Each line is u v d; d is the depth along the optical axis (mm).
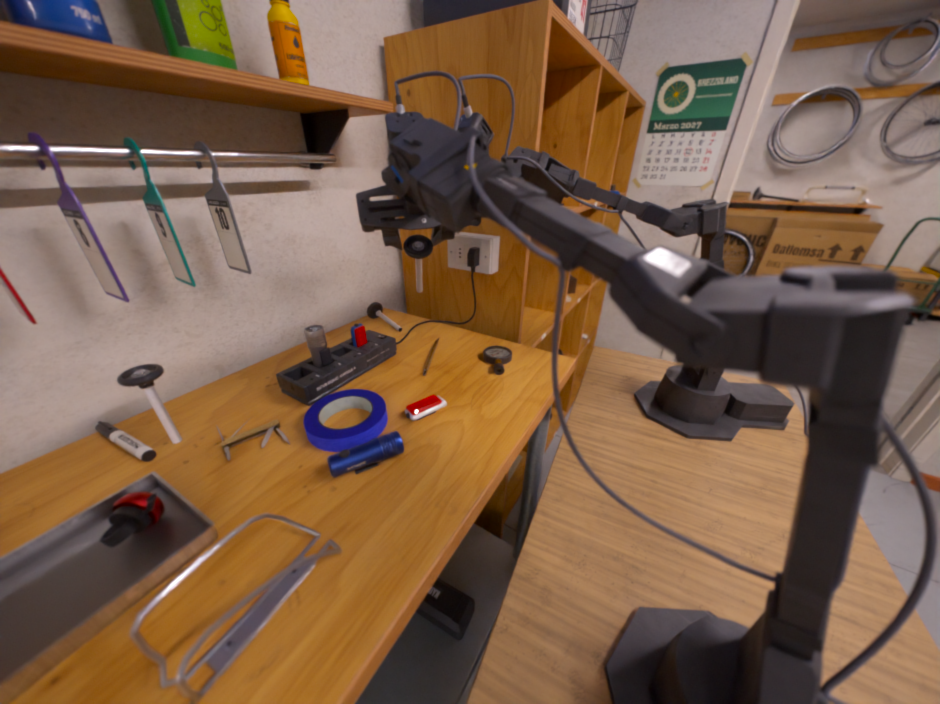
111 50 344
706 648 325
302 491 417
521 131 670
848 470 182
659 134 1509
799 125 3417
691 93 1402
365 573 333
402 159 321
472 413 550
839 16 2914
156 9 409
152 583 312
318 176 718
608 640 398
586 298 1524
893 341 153
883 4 2698
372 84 769
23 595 312
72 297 466
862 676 370
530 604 430
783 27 1203
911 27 2832
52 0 324
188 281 494
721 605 430
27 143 357
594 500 565
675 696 309
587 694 357
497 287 844
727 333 175
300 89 505
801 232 3328
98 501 403
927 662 381
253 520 317
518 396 591
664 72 1420
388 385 619
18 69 366
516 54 621
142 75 388
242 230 622
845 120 3251
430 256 916
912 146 2972
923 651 389
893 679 368
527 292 1236
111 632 290
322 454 470
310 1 618
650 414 748
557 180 591
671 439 692
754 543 501
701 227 564
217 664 269
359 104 592
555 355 274
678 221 562
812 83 3266
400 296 1037
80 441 491
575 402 800
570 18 698
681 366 787
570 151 980
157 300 545
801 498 203
